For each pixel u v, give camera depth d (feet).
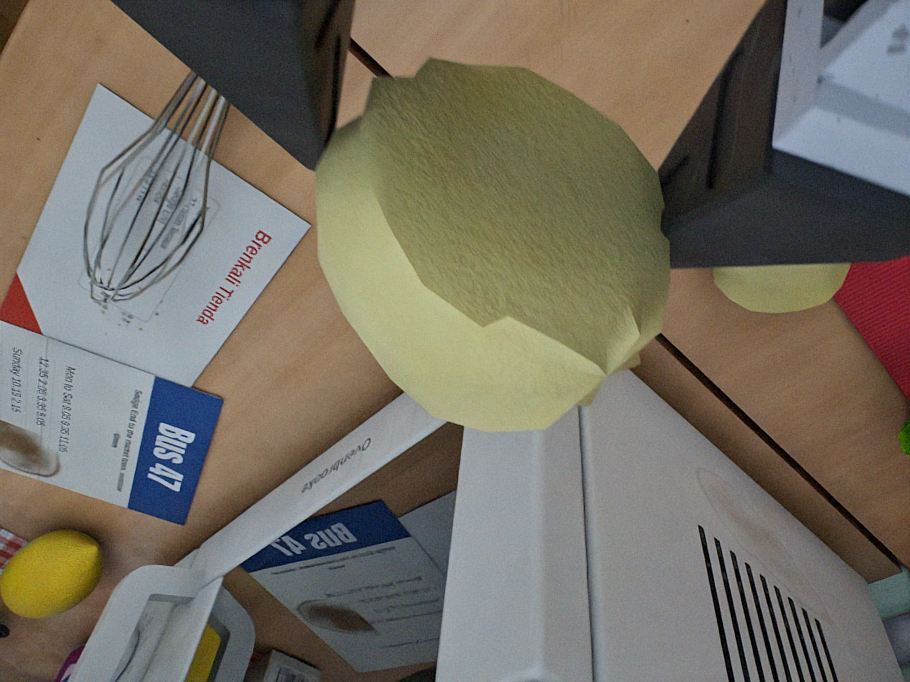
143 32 1.004
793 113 0.282
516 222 0.360
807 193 0.293
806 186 0.290
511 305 0.336
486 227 0.352
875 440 1.387
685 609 0.945
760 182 0.295
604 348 0.356
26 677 2.382
